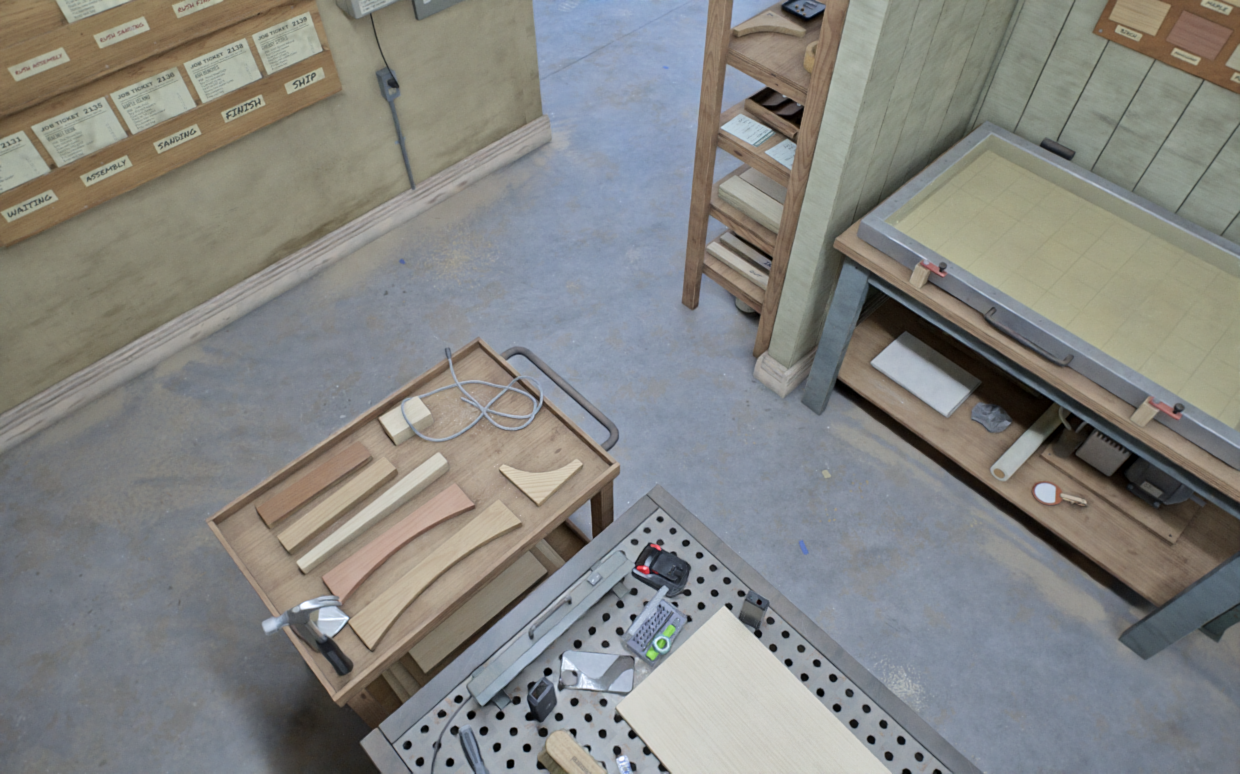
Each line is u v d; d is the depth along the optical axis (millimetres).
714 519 2752
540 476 1947
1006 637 2510
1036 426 2650
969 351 2889
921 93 2316
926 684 2425
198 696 2404
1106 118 2425
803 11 2524
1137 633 2424
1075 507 2534
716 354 3182
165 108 2610
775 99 2716
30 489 2822
